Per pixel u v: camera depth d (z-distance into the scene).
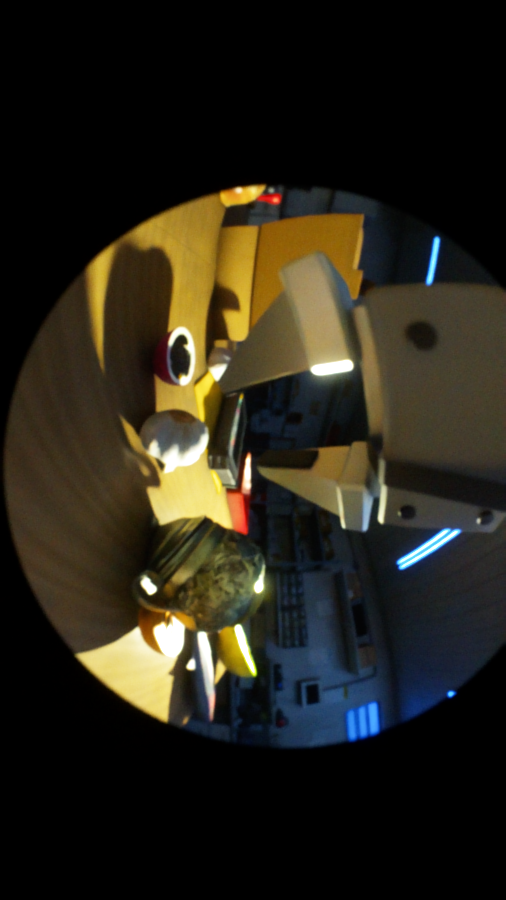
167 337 0.096
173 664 0.104
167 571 0.096
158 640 0.068
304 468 0.079
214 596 0.096
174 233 0.052
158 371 0.108
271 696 0.888
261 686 0.997
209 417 0.298
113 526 0.085
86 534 0.060
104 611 0.055
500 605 0.431
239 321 0.229
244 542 0.141
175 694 0.076
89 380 0.056
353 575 1.944
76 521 0.054
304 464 0.078
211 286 0.170
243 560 0.122
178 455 0.123
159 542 0.110
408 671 0.877
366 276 1.525
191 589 0.094
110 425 0.082
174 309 0.115
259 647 1.206
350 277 0.127
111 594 0.067
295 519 2.389
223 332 0.240
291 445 3.737
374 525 2.400
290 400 2.781
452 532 1.082
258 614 1.417
